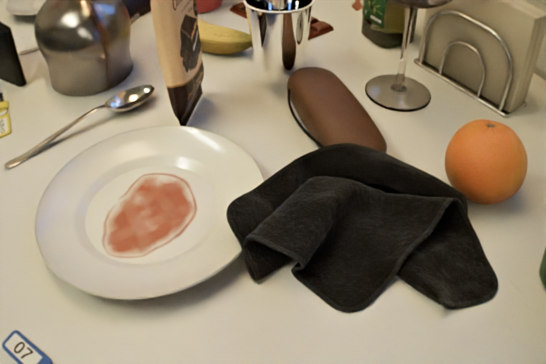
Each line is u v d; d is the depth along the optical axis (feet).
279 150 1.558
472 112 1.721
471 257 1.221
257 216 1.236
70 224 1.274
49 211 1.287
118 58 1.750
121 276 1.144
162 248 1.245
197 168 1.457
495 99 1.729
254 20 1.644
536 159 1.529
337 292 1.158
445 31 1.791
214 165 1.443
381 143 1.418
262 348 1.060
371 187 1.335
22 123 1.698
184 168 1.469
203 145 1.495
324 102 1.522
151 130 1.538
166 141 1.515
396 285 1.180
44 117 1.720
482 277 1.177
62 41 1.602
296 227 1.191
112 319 1.108
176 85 1.507
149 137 1.523
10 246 1.263
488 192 1.261
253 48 1.762
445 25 1.777
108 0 1.678
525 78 1.621
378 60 1.987
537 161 1.522
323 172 1.384
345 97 1.557
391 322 1.104
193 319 1.114
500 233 1.295
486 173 1.237
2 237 1.287
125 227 1.293
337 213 1.265
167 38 1.392
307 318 1.117
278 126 1.651
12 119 1.721
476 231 1.303
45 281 1.181
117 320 1.106
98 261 1.185
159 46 1.419
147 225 1.302
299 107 1.586
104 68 1.728
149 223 1.307
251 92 1.805
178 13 1.370
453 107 1.742
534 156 1.541
